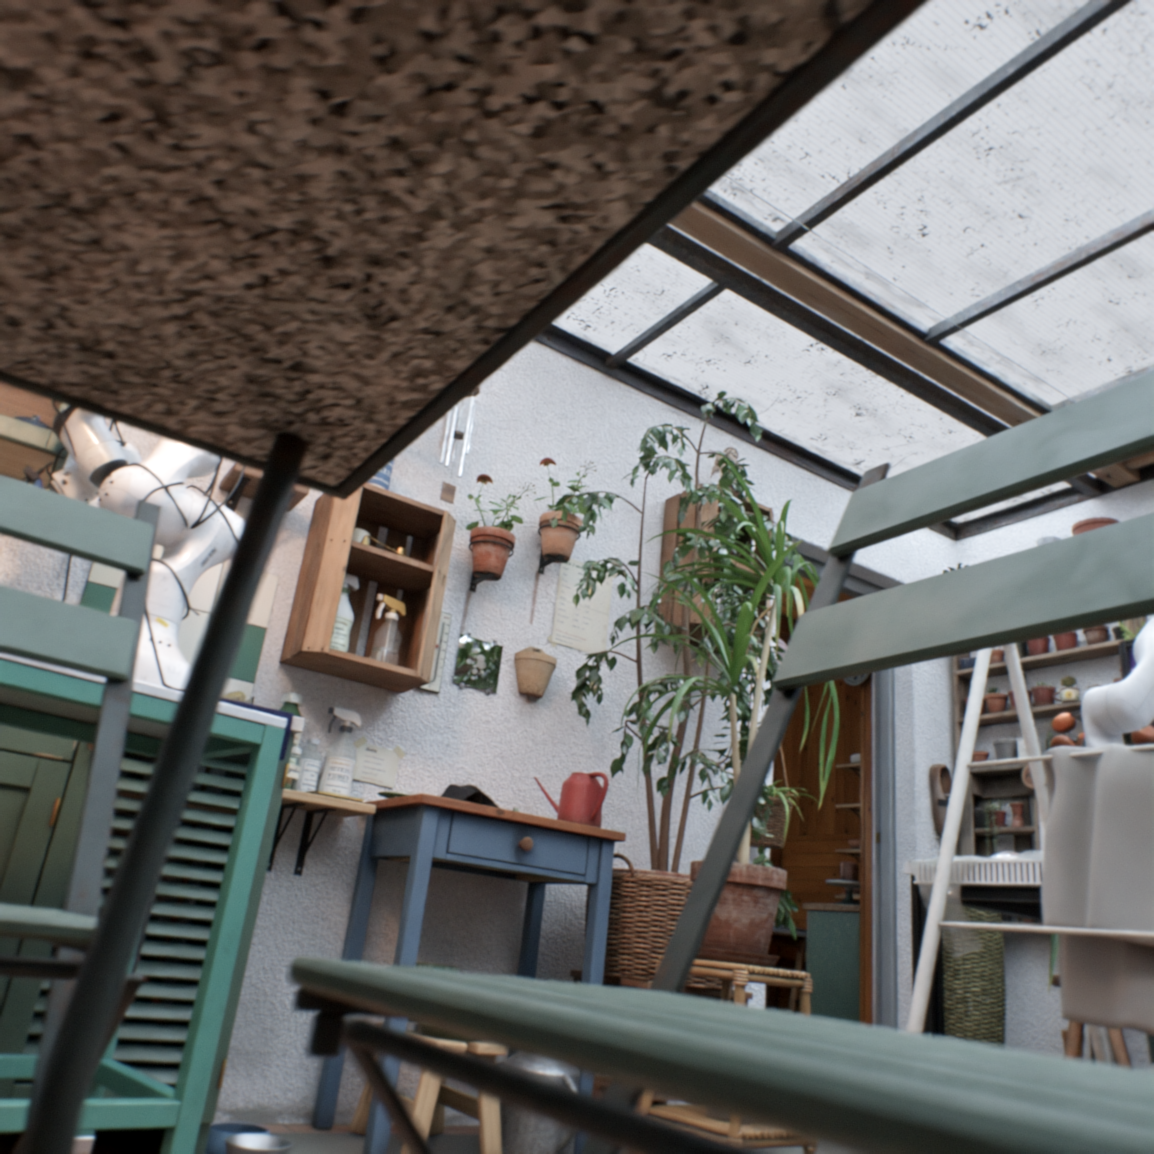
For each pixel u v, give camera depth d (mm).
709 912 517
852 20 255
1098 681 3673
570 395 3350
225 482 2535
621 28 264
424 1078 2085
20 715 1620
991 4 2081
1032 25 2115
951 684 4145
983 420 3495
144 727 1679
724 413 3723
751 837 3151
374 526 2802
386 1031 366
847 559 653
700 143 298
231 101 303
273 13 272
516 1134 2158
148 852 398
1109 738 1820
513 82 284
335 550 2500
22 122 322
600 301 3182
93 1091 1590
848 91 2325
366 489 2585
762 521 2577
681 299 3124
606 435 3397
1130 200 2539
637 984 2448
